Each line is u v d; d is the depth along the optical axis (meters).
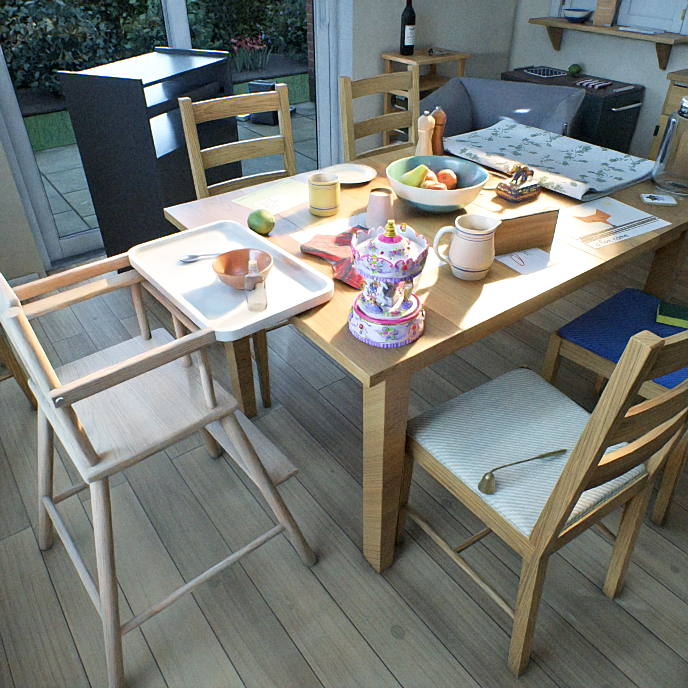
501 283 1.238
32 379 1.237
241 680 1.286
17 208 2.477
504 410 1.348
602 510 1.161
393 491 1.338
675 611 1.416
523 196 1.589
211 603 1.435
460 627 1.387
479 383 2.133
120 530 1.607
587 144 1.948
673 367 0.809
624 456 0.967
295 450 1.859
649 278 1.835
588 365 1.590
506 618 1.405
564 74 3.364
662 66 3.076
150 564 1.522
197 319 1.073
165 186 2.370
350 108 2.093
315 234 1.429
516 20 3.721
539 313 2.519
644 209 1.570
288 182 1.715
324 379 2.149
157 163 2.279
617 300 1.750
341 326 1.103
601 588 1.469
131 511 1.660
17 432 1.916
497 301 1.179
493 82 3.003
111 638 1.175
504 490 1.158
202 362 1.095
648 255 2.972
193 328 1.134
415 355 1.034
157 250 1.329
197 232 1.385
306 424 1.956
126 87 2.128
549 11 3.520
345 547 1.568
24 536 1.588
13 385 2.113
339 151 3.536
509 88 2.958
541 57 3.676
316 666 1.312
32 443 1.876
